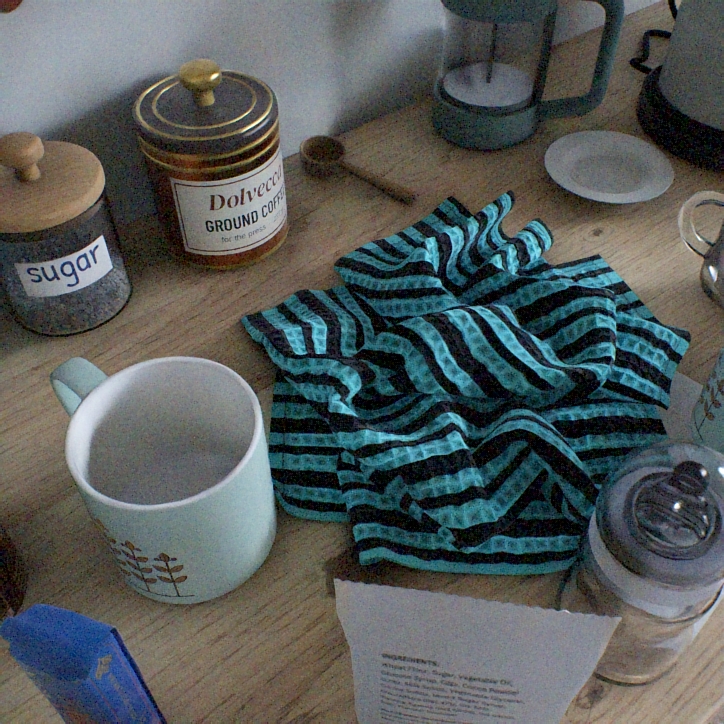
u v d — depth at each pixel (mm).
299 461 474
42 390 516
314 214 639
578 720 376
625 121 729
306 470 469
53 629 289
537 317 520
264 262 600
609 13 610
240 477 364
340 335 514
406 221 632
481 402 474
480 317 472
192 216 556
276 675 391
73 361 417
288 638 403
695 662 394
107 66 556
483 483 435
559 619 217
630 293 570
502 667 228
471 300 555
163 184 547
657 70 749
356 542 428
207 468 466
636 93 763
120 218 637
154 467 460
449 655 228
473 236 567
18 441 488
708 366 526
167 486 458
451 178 671
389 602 224
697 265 594
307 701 382
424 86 761
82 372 411
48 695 309
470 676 230
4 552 395
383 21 684
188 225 563
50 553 436
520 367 458
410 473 418
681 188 659
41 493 463
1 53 508
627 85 773
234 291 578
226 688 387
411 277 528
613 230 623
